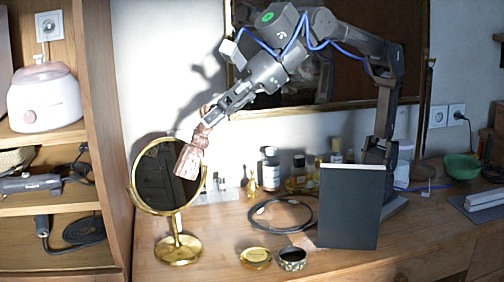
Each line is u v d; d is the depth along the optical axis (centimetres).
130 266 90.2
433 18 121.0
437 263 93.8
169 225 103.8
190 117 114.8
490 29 127.5
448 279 108.3
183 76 110.6
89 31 69.3
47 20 95.4
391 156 100.0
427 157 138.3
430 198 110.5
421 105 119.5
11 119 69.0
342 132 126.9
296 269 84.0
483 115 138.9
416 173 123.3
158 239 97.4
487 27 126.9
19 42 95.5
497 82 135.7
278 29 68.2
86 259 81.9
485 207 100.4
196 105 114.0
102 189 74.0
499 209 99.4
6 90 81.3
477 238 95.3
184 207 88.4
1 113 77.6
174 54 108.0
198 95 113.2
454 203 105.8
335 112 124.1
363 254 88.3
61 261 80.5
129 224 101.1
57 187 77.5
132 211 111.8
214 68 111.7
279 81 73.0
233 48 71.0
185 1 103.9
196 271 85.2
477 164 118.2
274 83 72.7
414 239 91.9
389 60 90.5
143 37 104.6
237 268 86.1
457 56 127.7
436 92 130.3
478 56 129.8
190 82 111.5
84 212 102.0
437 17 121.2
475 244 96.1
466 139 140.3
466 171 111.5
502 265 103.6
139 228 102.2
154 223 104.7
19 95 66.7
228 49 71.0
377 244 91.5
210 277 83.2
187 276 83.5
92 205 75.0
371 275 89.0
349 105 121.4
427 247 88.2
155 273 84.3
